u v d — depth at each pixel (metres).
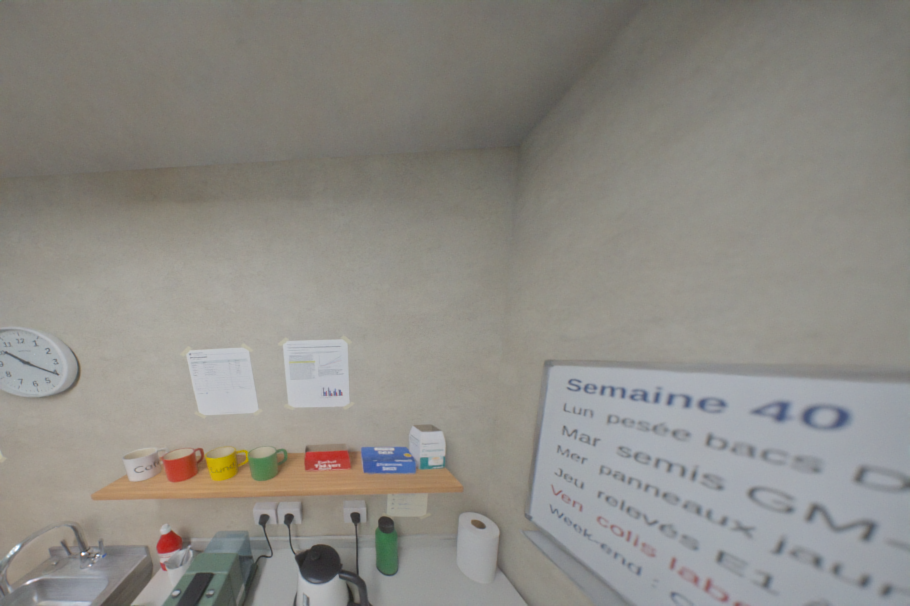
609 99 0.401
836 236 0.229
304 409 0.750
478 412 0.741
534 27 0.372
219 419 0.763
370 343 0.701
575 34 0.382
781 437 0.258
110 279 0.676
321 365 0.715
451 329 0.688
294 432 0.768
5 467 0.817
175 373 0.733
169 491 0.579
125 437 0.784
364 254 0.649
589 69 0.427
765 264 0.267
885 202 0.208
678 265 0.334
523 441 0.637
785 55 0.248
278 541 0.841
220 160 0.598
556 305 0.519
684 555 0.338
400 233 0.636
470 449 0.769
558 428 0.520
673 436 0.341
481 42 0.388
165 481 0.627
